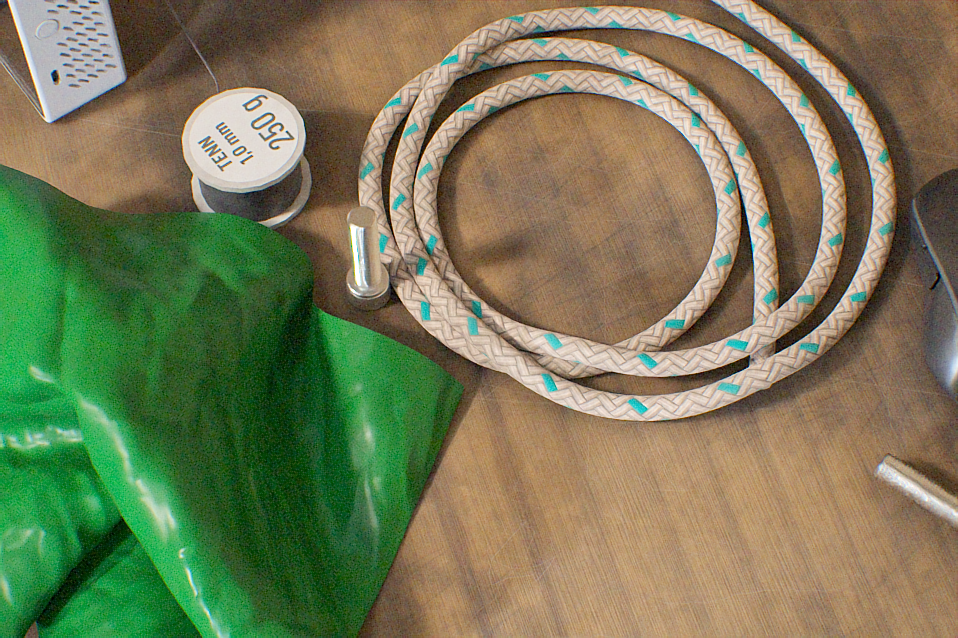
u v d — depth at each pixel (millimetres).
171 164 798
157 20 837
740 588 700
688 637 691
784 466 726
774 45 829
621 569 704
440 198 789
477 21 836
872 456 728
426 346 753
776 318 737
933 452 728
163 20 837
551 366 738
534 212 785
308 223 782
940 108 812
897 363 748
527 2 842
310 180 790
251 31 834
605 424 735
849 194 789
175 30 834
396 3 842
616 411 728
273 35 833
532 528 713
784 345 753
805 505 717
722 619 694
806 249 776
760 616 695
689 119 797
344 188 791
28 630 692
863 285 755
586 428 734
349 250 776
